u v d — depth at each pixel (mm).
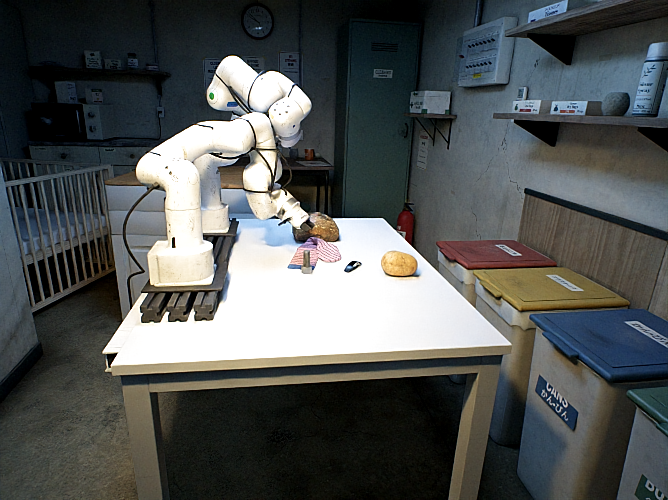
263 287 1113
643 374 1013
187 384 811
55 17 3280
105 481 1368
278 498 1328
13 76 3135
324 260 1308
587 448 1107
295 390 1835
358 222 1777
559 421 1203
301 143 3863
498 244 1957
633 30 1431
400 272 1187
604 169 1564
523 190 2052
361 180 3545
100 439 1537
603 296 1429
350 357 831
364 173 3531
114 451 1486
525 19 2010
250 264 1271
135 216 2147
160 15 3382
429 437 1595
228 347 833
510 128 2149
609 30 1529
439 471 1446
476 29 2312
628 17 1341
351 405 1754
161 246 1026
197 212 990
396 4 3621
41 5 3243
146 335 867
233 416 1671
